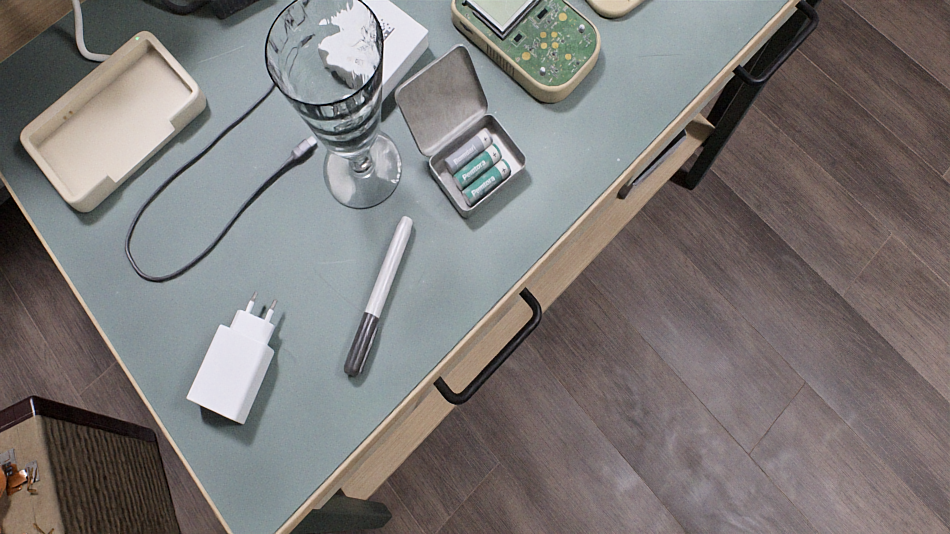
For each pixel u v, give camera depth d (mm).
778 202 1404
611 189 580
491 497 1224
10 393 1293
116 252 563
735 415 1266
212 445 512
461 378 1122
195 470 507
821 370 1291
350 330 540
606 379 1290
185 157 591
